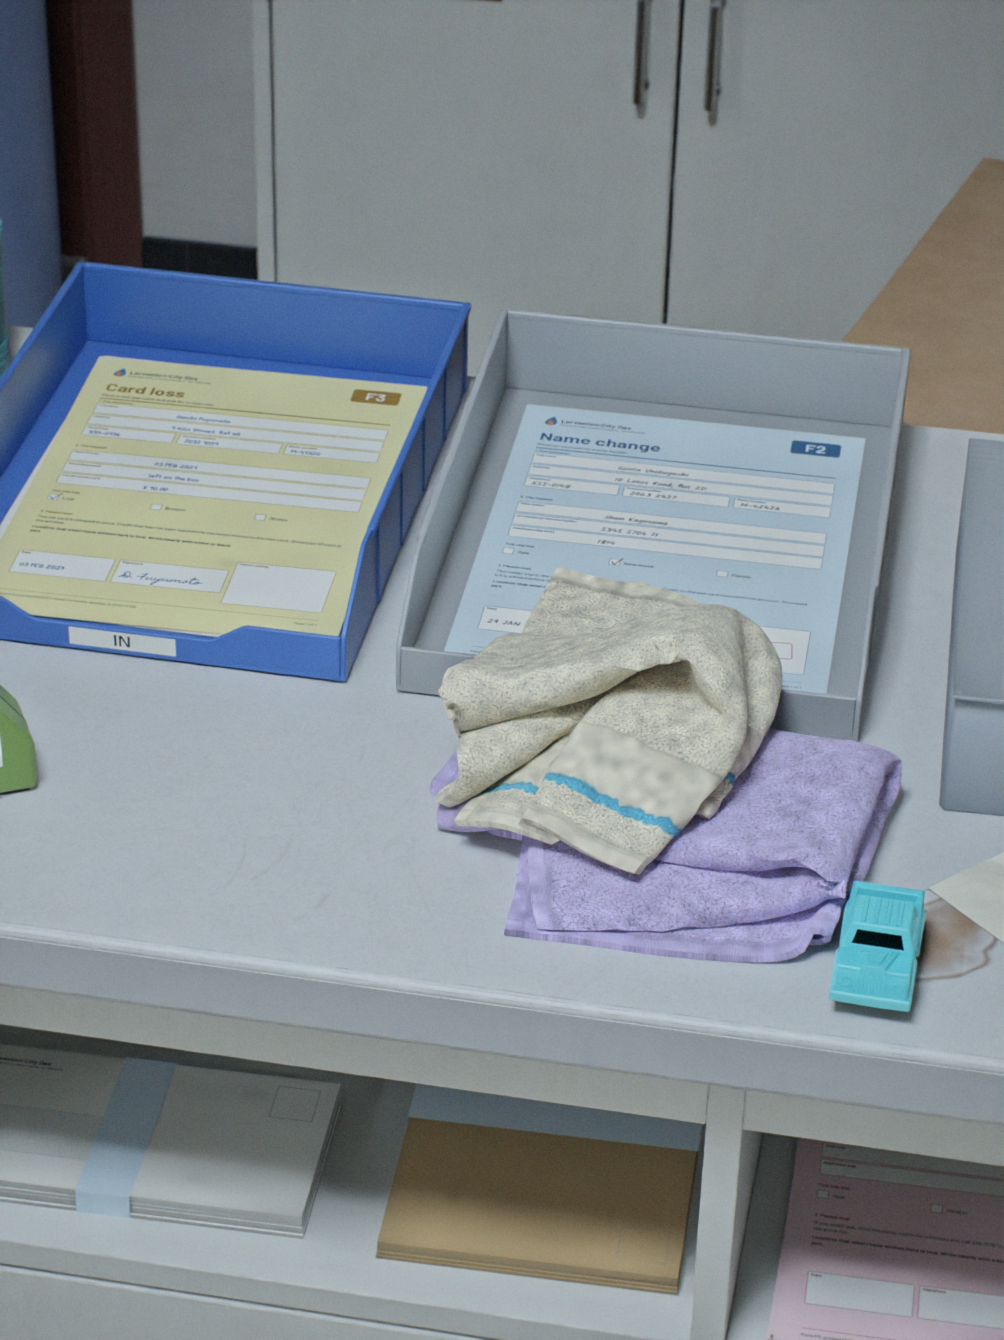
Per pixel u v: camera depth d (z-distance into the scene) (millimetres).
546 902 1561
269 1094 1791
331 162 3332
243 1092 1792
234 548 1835
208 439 1938
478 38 3225
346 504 1878
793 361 1958
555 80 3234
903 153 3208
